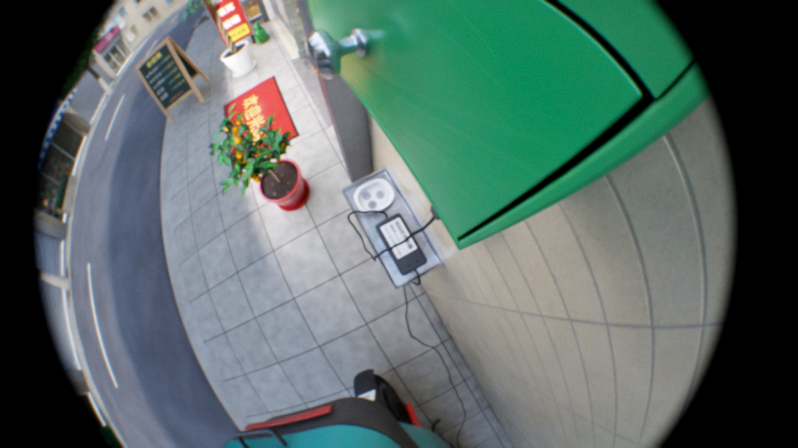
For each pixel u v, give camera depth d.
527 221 0.210
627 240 0.094
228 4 1.120
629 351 0.094
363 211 0.613
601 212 0.113
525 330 0.303
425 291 1.173
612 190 0.097
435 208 0.149
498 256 0.303
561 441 0.233
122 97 2.102
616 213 0.099
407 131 0.125
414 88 0.090
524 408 0.429
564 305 0.191
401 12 0.060
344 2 0.086
